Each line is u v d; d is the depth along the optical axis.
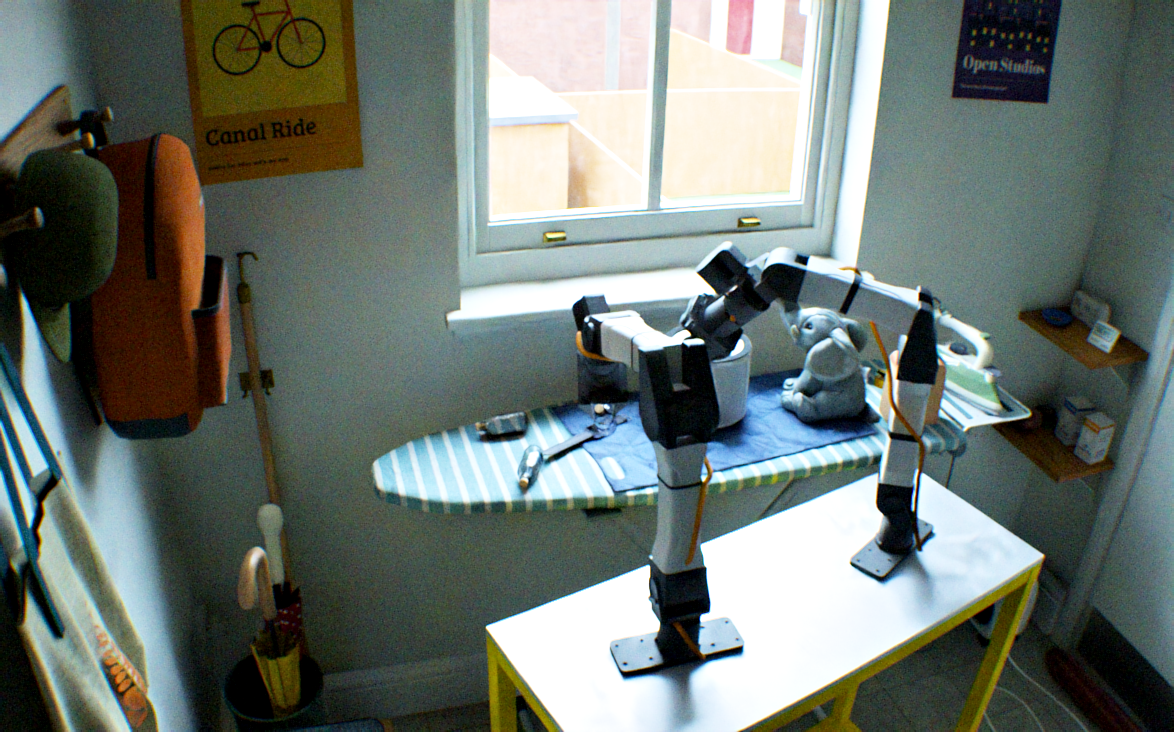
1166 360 2.120
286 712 1.790
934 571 1.577
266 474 1.904
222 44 1.532
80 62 1.394
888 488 1.553
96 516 1.278
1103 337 2.175
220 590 2.046
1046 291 2.370
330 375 1.889
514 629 1.445
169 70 1.525
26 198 0.879
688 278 2.082
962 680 2.483
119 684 0.916
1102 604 2.415
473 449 1.840
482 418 2.040
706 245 2.133
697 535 1.319
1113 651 2.372
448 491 1.715
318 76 1.611
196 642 1.882
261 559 1.572
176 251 1.207
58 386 1.161
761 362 2.191
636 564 2.369
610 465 1.804
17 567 0.757
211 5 1.495
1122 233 2.227
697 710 1.306
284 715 1.797
